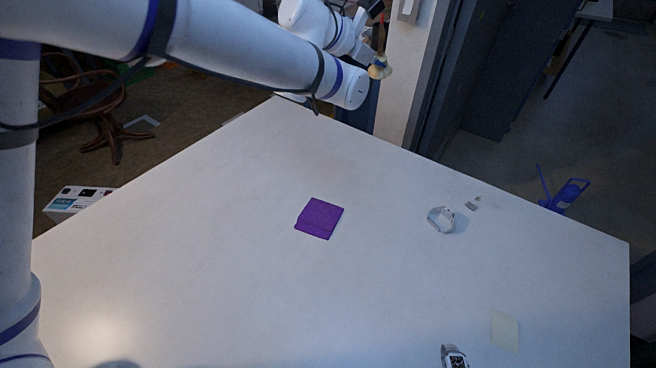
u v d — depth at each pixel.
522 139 2.394
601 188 2.011
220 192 1.000
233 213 0.937
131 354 0.656
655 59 3.511
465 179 1.051
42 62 2.738
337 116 2.162
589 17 2.314
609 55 3.587
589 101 2.820
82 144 2.320
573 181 2.057
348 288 0.765
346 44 0.776
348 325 0.701
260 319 0.710
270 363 0.645
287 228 0.897
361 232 0.889
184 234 0.880
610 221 1.814
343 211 0.945
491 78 2.114
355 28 0.795
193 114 2.629
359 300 0.743
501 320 0.698
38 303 0.468
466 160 2.208
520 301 0.744
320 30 0.709
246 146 1.176
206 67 0.386
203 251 0.840
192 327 0.696
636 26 4.315
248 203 0.967
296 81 0.510
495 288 0.767
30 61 0.335
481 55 1.688
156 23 0.276
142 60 0.293
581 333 0.691
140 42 0.283
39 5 0.215
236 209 0.949
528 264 0.816
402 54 1.131
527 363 0.647
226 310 0.724
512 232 0.891
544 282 0.780
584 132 2.466
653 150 2.303
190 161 1.111
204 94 2.878
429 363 0.646
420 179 1.049
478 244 0.861
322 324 0.703
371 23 1.569
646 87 3.022
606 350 0.666
